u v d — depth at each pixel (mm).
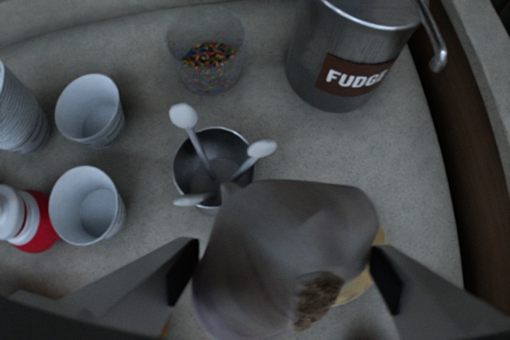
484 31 343
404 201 409
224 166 414
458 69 394
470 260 401
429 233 398
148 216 399
